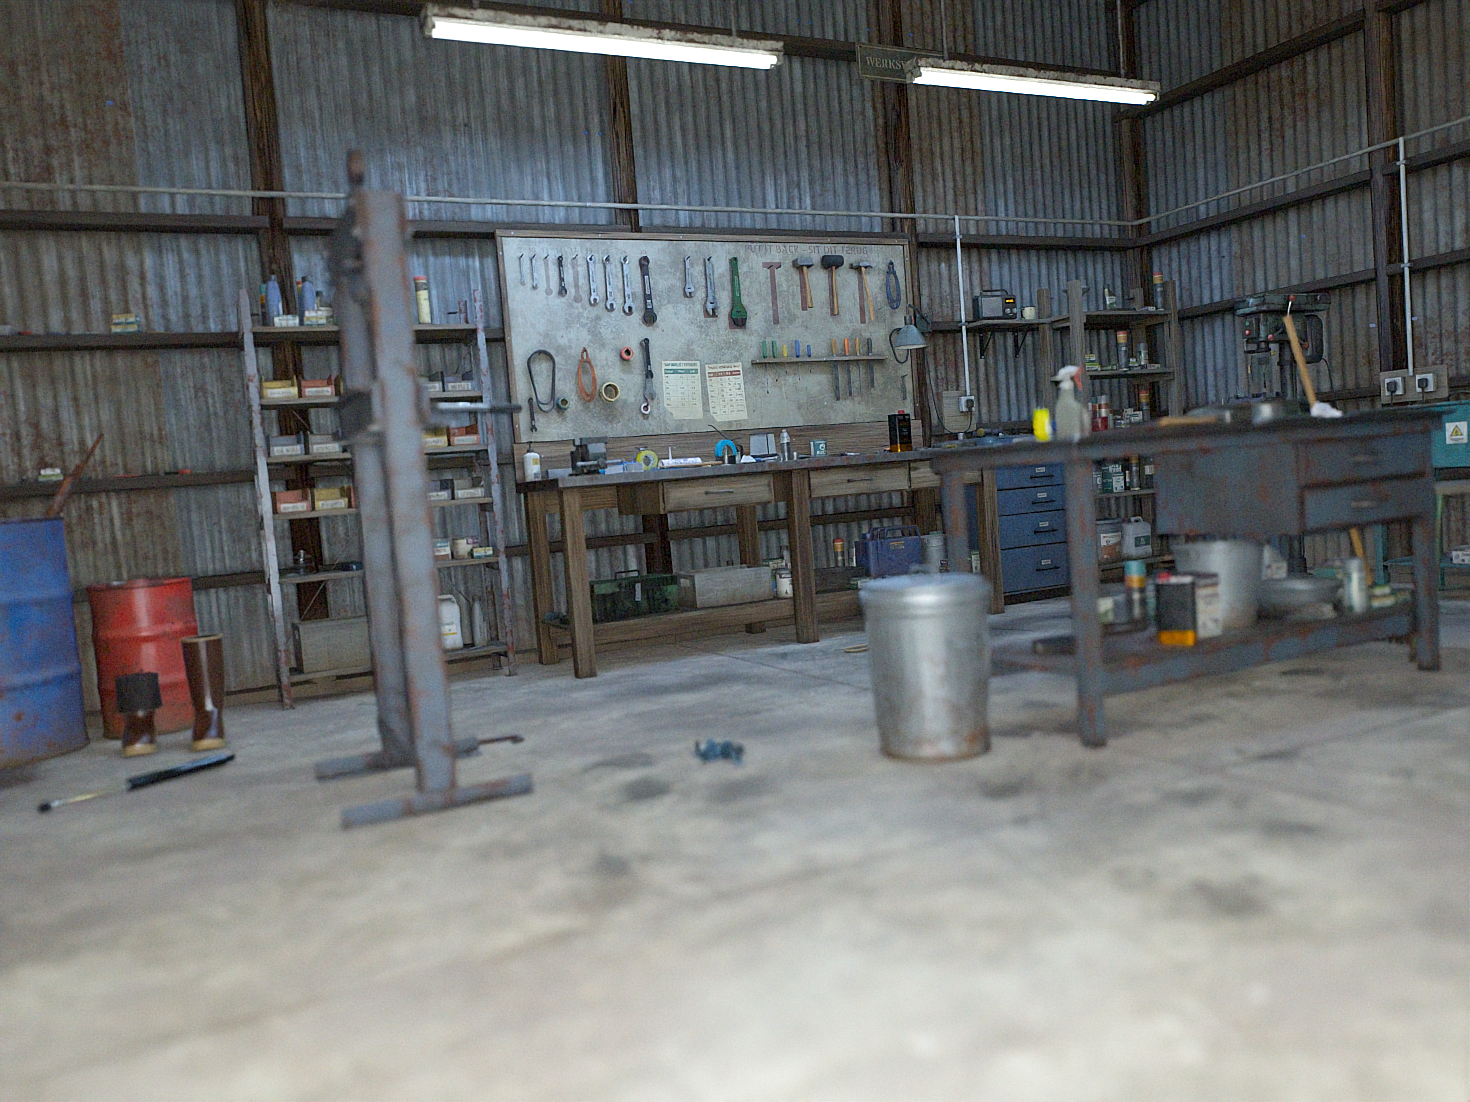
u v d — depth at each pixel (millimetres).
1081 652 3085
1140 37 7190
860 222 6490
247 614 5119
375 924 2226
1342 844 2233
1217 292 6866
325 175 5219
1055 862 2262
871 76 6301
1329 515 3460
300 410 5077
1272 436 3323
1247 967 1747
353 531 5311
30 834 3109
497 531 5141
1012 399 6998
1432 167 5664
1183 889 2073
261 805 3219
